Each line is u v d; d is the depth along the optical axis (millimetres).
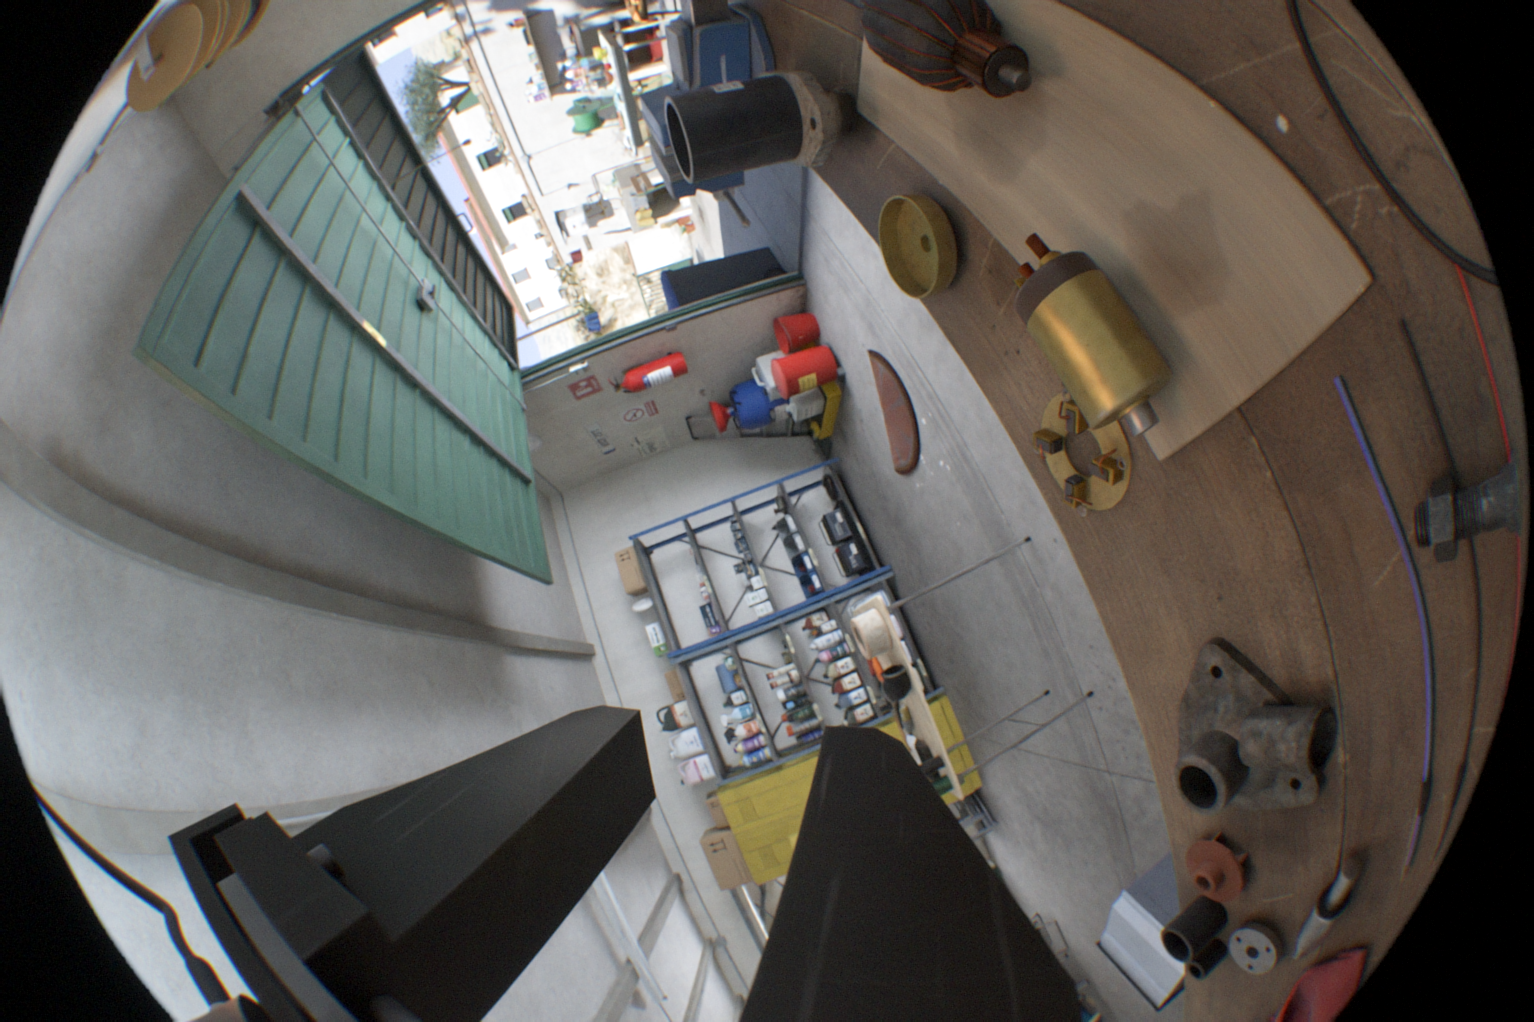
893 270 343
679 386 3585
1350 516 85
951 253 277
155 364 376
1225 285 115
